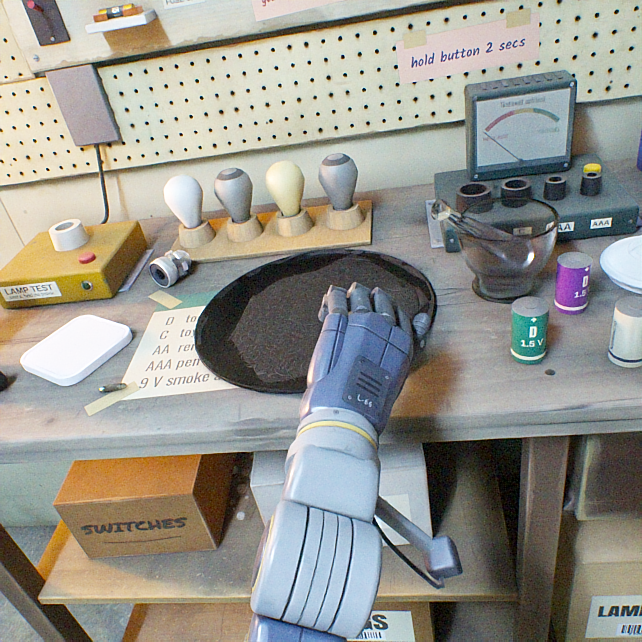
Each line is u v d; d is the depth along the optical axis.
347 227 0.877
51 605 0.940
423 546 0.411
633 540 0.861
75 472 0.917
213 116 0.938
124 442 0.613
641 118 0.899
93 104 0.930
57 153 0.999
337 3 0.813
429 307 0.690
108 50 0.876
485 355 0.609
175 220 1.039
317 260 0.829
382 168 0.981
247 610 1.194
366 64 0.873
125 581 0.906
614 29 0.818
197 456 0.900
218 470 0.968
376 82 0.887
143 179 1.031
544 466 0.623
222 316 0.752
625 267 0.655
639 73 0.848
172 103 0.936
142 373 0.685
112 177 1.033
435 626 1.105
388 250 0.822
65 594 0.906
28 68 0.919
